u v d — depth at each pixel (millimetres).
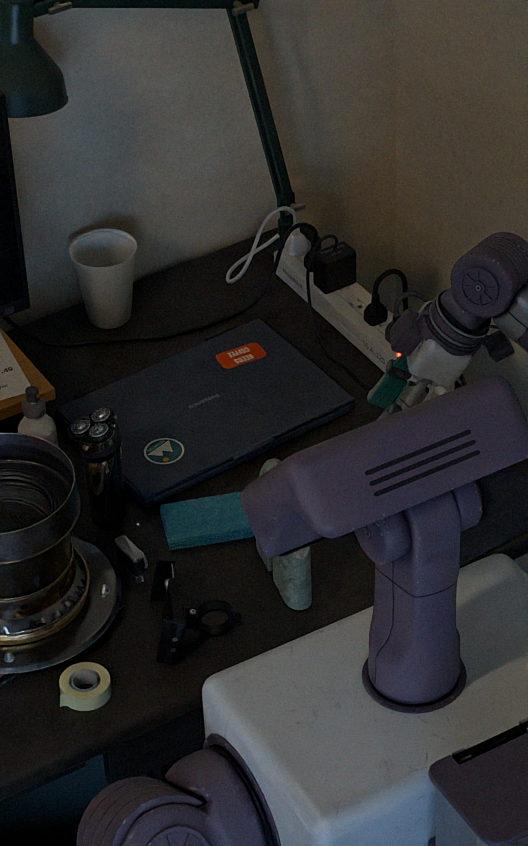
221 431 2677
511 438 1591
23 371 2669
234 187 2991
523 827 1535
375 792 1623
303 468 1540
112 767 2377
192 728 2414
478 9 2792
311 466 1541
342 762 1646
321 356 2818
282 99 2951
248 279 2953
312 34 2917
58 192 2833
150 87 2821
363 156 3088
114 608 2449
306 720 1681
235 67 2878
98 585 2477
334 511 1538
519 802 1553
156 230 2958
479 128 2898
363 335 2797
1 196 2557
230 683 1714
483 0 2774
